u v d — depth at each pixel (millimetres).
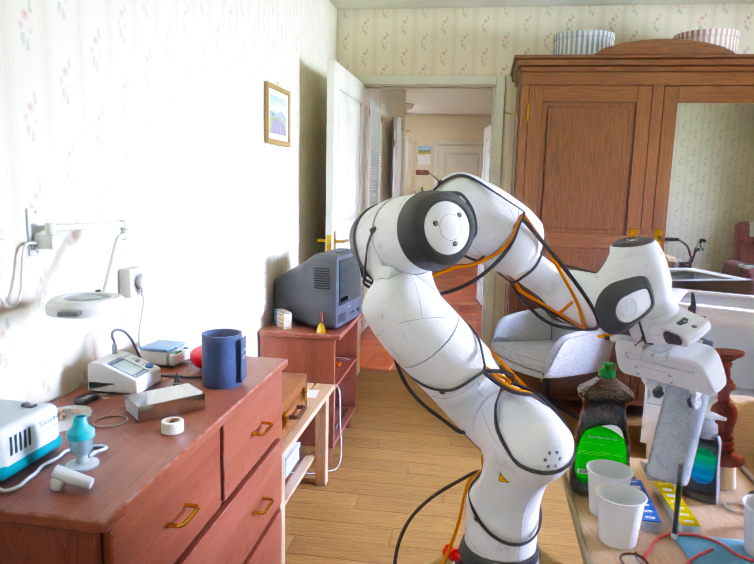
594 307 924
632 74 3515
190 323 2322
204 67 2334
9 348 1427
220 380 1674
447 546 991
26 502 1078
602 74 3539
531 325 3629
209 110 2393
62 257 1593
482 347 887
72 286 1638
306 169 3735
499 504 923
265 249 3092
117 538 1083
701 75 3462
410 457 3222
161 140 2050
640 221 3625
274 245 3224
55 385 1590
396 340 853
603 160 3608
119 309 1402
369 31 4276
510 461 860
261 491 1822
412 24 4226
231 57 2573
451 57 4219
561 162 3645
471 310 7005
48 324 1553
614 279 1033
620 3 3971
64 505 1071
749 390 3391
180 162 2186
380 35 4268
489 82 4194
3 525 1071
